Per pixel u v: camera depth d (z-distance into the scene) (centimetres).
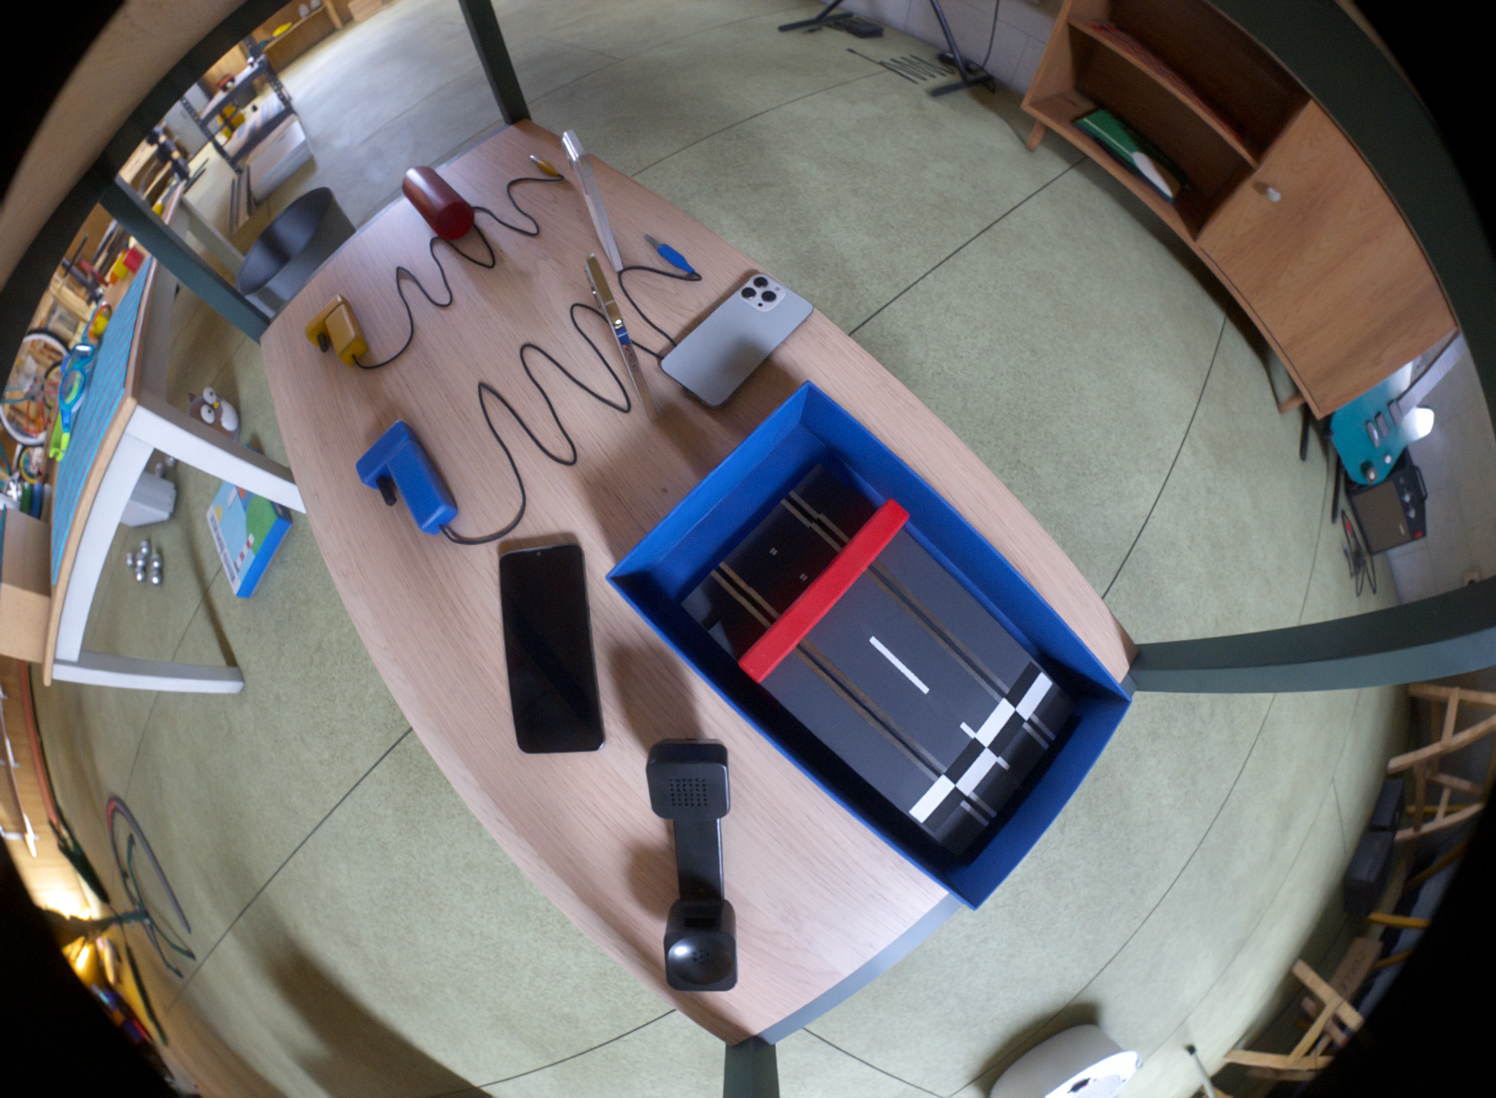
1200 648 27.8
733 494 39.7
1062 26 54.2
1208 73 46.0
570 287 45.7
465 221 47.1
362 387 43.6
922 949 51.7
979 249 81.5
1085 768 27.7
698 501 35.0
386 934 50.2
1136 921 48.8
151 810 48.1
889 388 42.3
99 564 23.4
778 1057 46.4
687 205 83.9
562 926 53.3
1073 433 71.6
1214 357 77.4
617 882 32.1
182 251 26.8
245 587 62.4
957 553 36.2
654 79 99.3
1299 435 72.9
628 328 44.1
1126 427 72.0
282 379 44.7
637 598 35.5
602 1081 43.8
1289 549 65.4
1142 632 62.9
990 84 103.2
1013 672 33.4
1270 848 47.4
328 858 53.4
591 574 38.5
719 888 30.6
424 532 39.4
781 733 35.0
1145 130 78.3
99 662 25.6
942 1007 48.0
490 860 55.8
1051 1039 41.9
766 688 33.6
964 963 50.4
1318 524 66.6
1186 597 64.0
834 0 97.8
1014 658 33.7
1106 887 51.8
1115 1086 25.2
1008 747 31.9
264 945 43.8
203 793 53.1
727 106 94.2
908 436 41.2
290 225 58.1
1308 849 43.8
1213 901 46.6
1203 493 68.8
